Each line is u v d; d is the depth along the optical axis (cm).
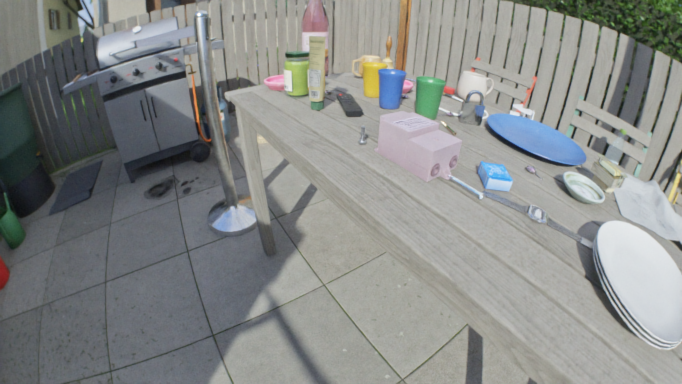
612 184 35.9
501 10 134.3
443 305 101.5
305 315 97.6
